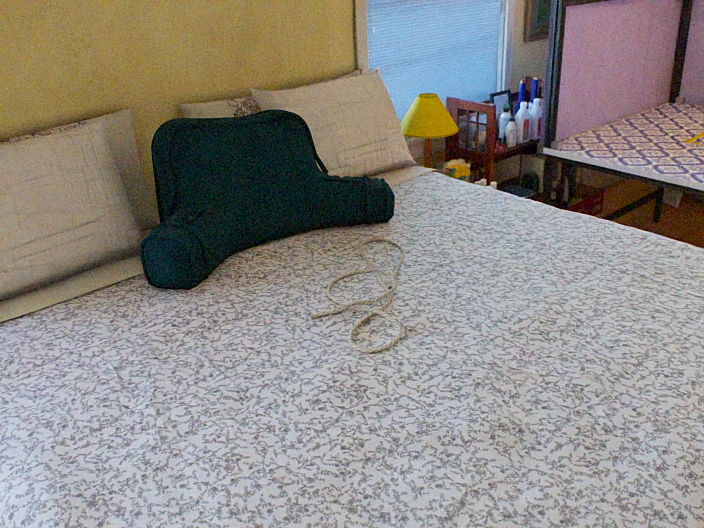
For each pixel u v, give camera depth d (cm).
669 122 364.7
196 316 182.9
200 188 210.7
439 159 360.5
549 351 163.7
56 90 221.9
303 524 117.5
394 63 321.6
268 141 223.9
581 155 317.4
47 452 136.2
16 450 137.6
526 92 378.7
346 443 136.3
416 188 268.0
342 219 232.3
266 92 256.5
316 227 232.3
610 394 147.2
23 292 198.3
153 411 147.5
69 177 203.2
